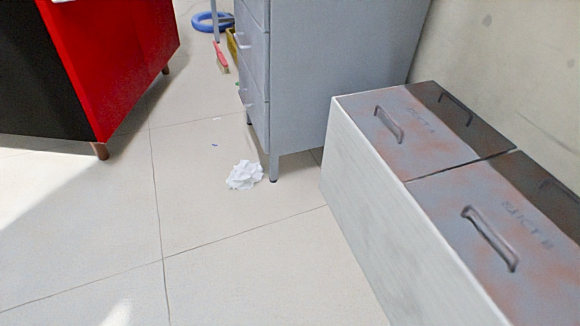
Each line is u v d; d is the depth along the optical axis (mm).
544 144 762
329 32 881
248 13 927
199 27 2093
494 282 540
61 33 850
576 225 645
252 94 1090
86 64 957
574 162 709
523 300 521
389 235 773
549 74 724
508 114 834
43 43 862
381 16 915
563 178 737
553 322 498
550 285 544
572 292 538
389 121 859
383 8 901
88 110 1000
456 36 942
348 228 996
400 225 720
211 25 2095
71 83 943
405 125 851
